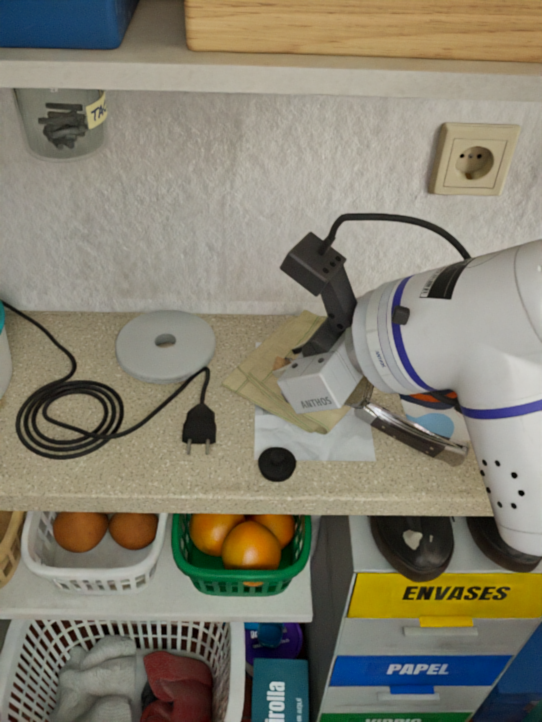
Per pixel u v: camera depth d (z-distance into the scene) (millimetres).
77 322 834
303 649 1446
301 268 568
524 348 467
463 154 719
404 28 443
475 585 815
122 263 801
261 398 746
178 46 461
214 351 800
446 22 441
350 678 1023
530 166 716
